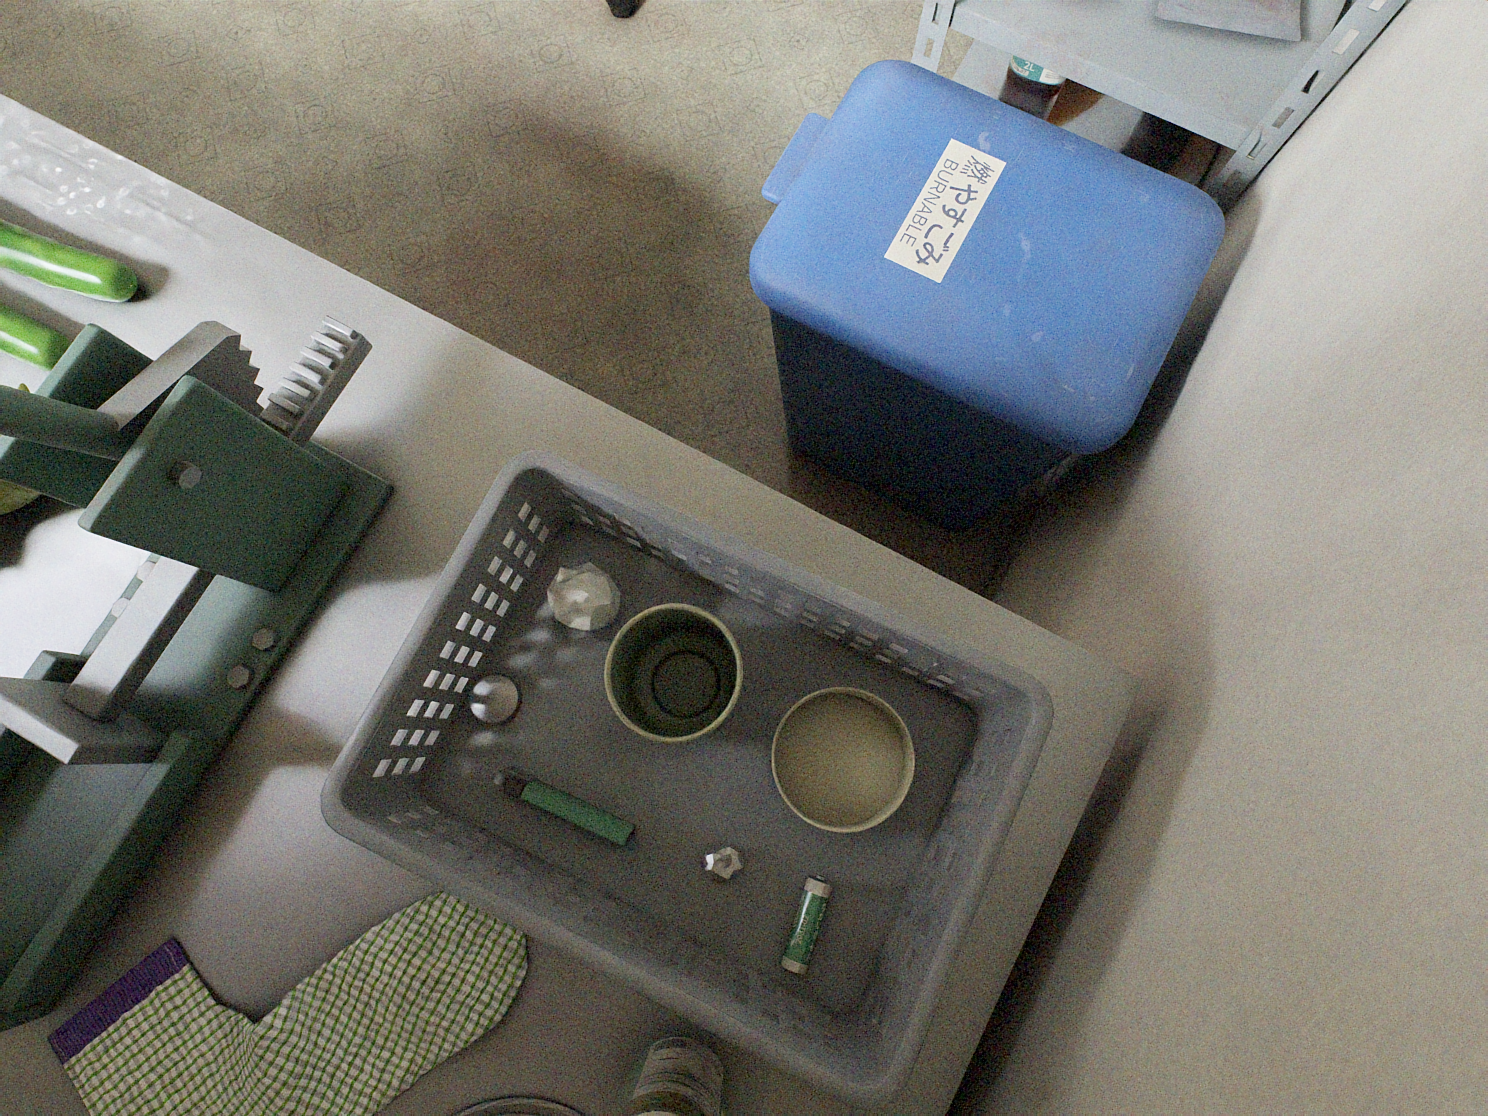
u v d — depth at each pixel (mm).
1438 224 478
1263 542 484
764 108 1500
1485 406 350
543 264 1446
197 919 473
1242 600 472
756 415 1380
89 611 512
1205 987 332
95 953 471
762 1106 447
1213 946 340
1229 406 665
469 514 519
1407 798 282
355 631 506
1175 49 973
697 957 436
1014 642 495
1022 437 881
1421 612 323
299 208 1479
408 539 517
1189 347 888
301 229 1470
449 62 1535
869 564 507
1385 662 328
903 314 816
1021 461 939
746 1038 377
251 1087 438
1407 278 480
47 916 468
